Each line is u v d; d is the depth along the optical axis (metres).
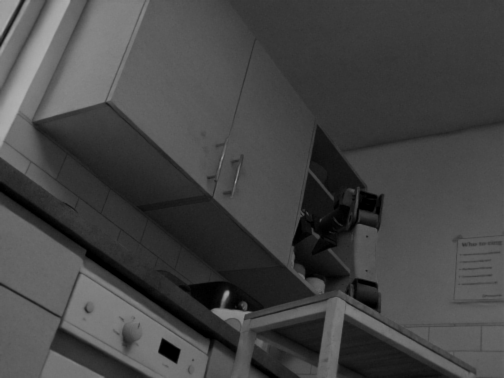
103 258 1.358
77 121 1.955
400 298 2.827
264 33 2.873
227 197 2.243
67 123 1.974
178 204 2.258
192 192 2.172
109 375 1.392
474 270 2.723
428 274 2.821
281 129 2.615
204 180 2.148
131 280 1.429
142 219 2.343
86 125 1.963
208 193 2.159
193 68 2.181
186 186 2.147
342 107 3.180
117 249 1.366
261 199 2.421
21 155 1.955
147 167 2.095
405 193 3.112
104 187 2.211
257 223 2.377
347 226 1.855
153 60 2.017
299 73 3.040
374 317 1.413
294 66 3.007
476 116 3.058
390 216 3.085
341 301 1.362
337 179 3.216
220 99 2.288
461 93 2.952
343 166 3.115
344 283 2.990
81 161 2.143
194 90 2.169
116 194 2.253
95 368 1.363
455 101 3.001
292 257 2.671
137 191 2.237
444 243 2.863
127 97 1.898
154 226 2.390
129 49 1.940
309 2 2.683
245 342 1.529
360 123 3.255
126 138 1.980
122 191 2.257
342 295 1.370
